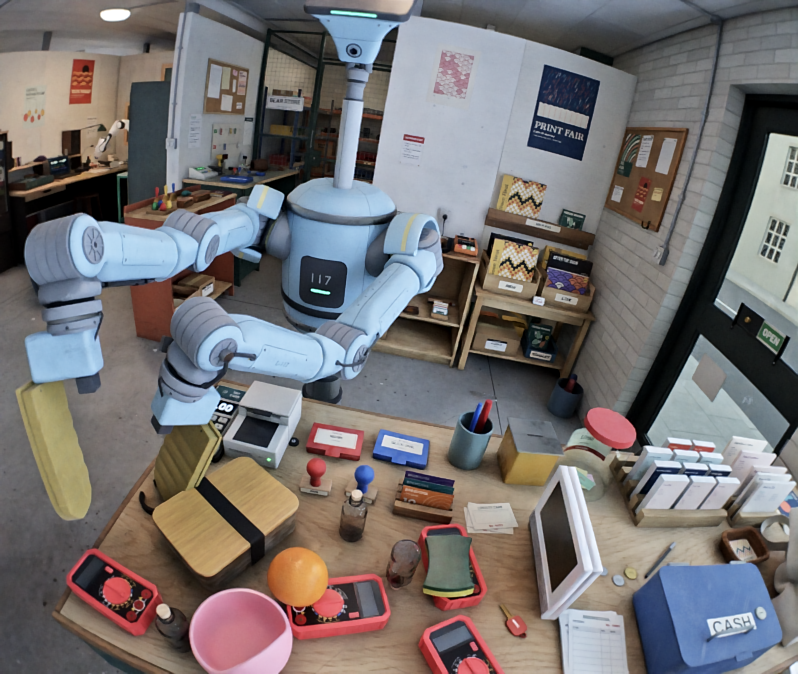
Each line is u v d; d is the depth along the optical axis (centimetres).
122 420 177.1
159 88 256.9
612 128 244.2
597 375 243.1
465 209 281.1
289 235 103.3
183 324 42.8
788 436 105.2
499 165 264.9
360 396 238.2
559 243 286.2
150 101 261.7
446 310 272.9
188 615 41.4
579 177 262.8
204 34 256.0
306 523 59.7
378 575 53.9
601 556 61.4
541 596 52.0
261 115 412.9
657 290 190.4
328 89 562.4
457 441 75.4
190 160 302.4
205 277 286.6
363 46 78.8
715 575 47.8
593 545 46.5
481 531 64.1
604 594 54.4
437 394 254.2
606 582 56.5
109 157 442.1
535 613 51.0
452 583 48.7
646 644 44.0
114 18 253.5
